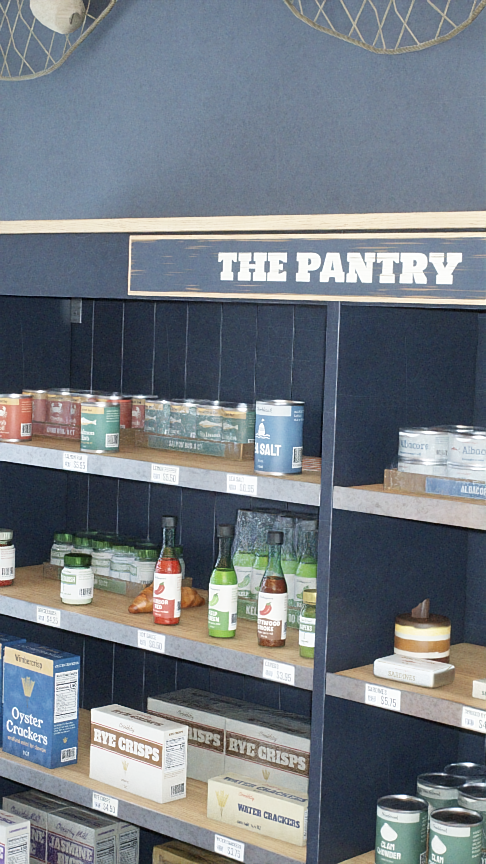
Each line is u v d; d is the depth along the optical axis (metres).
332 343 2.302
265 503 2.888
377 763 2.446
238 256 2.411
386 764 2.464
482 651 2.530
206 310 2.974
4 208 3.392
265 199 2.881
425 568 2.501
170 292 2.515
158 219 2.523
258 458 2.473
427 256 2.171
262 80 2.876
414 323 2.429
